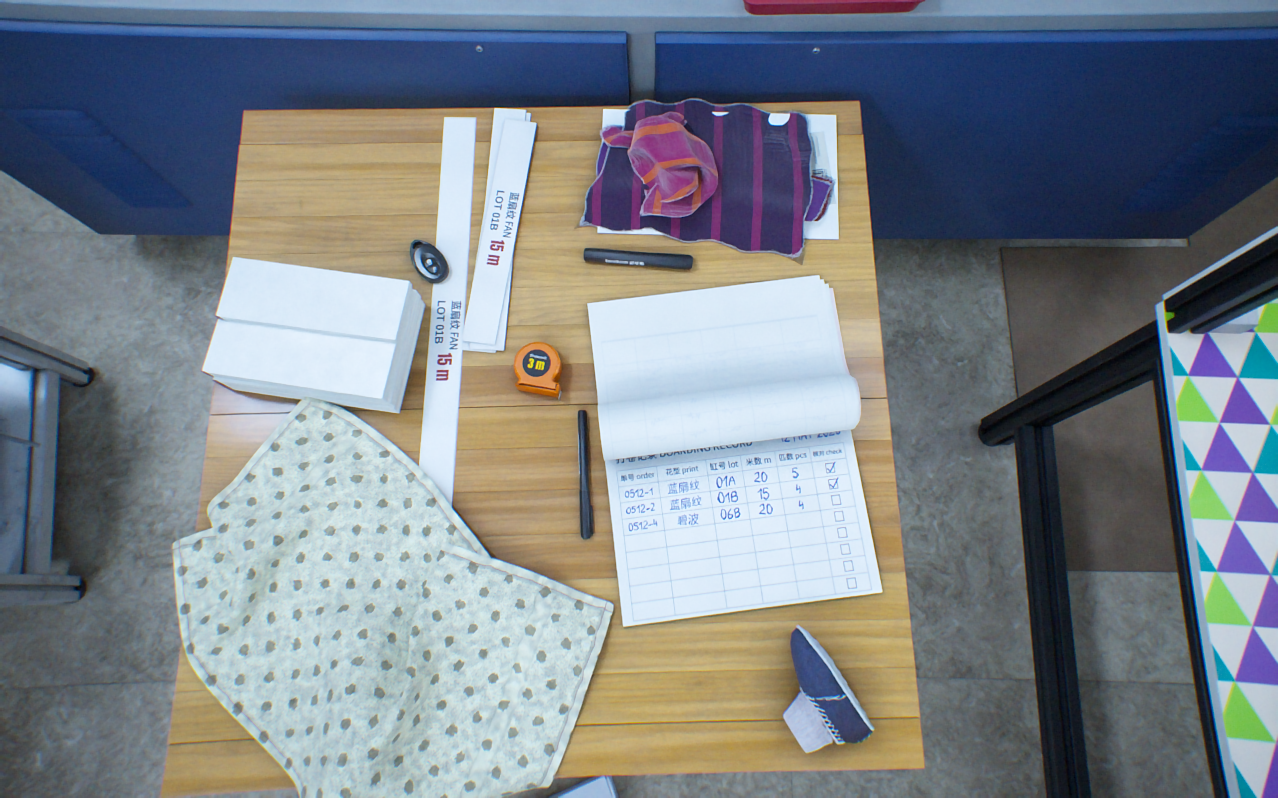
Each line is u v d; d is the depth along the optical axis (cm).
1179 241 191.8
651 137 116.3
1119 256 190.4
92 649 169.6
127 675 168.4
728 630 107.6
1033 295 188.0
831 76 126.5
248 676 105.8
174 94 132.1
